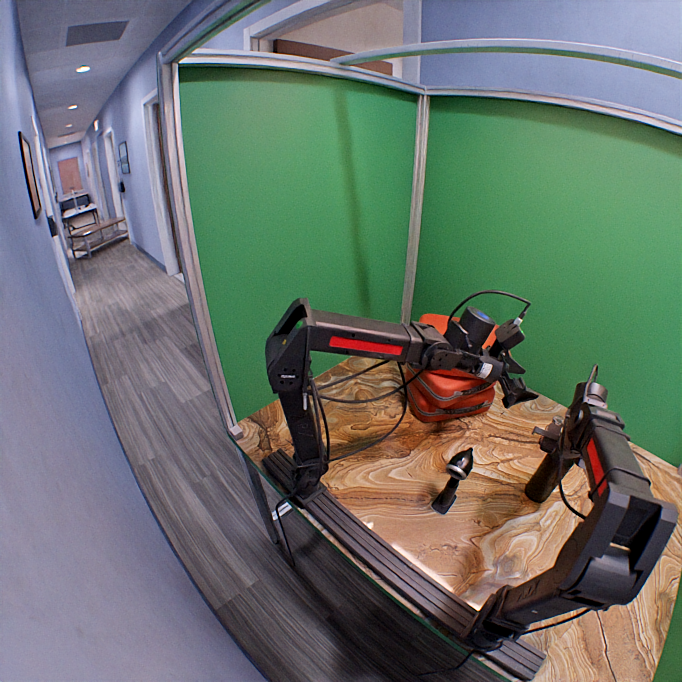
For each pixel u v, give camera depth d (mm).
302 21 1113
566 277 831
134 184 3918
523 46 365
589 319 821
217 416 1981
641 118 484
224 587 1133
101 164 5981
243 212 683
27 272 790
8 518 198
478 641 411
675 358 649
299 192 763
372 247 1043
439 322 920
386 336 514
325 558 1281
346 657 920
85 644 180
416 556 614
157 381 2231
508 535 635
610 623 410
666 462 728
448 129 896
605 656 353
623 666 320
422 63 869
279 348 480
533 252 879
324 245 896
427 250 1156
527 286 935
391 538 652
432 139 950
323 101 683
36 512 268
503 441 872
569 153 680
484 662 410
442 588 526
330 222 875
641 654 325
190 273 625
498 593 418
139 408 1992
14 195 787
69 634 169
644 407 758
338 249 941
